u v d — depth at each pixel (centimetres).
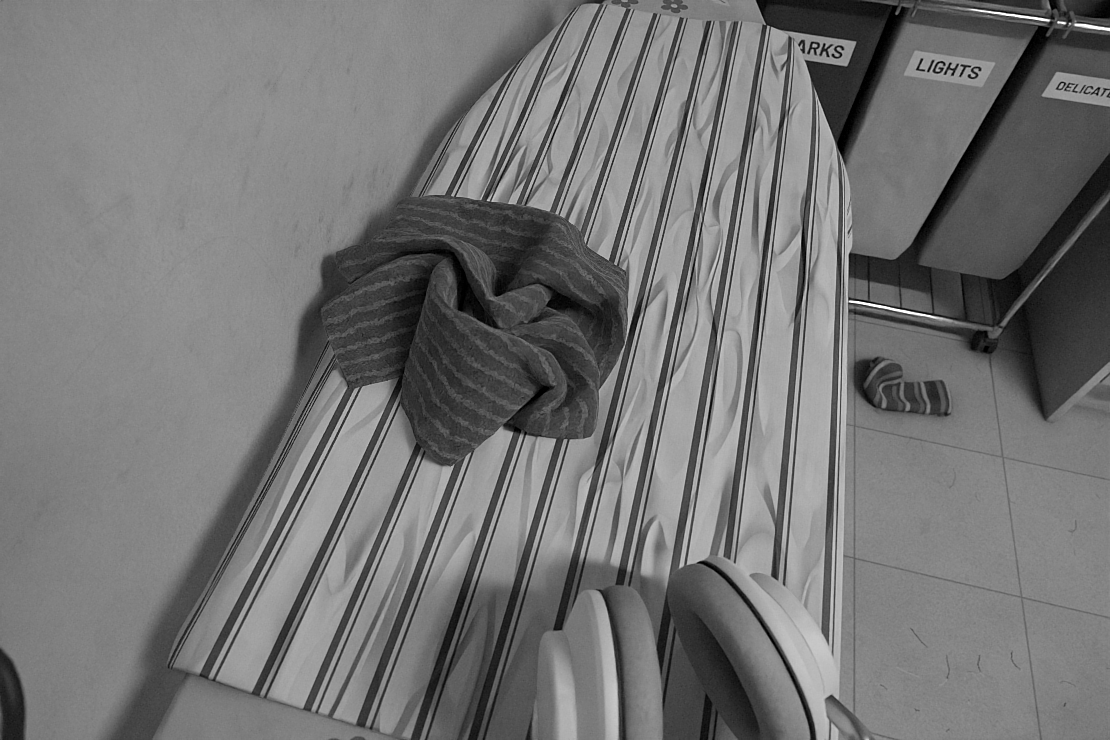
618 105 71.6
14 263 30.0
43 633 36.0
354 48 54.6
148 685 45.7
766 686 31.7
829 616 42.8
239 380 48.6
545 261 52.4
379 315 52.2
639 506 46.7
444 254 52.3
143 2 33.8
